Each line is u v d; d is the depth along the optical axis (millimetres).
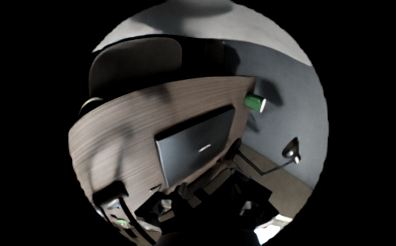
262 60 655
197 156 385
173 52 420
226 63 918
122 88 339
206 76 290
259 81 770
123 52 259
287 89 600
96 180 147
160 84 201
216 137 420
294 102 588
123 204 167
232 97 421
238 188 135
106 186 177
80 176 88
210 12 85
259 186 554
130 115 183
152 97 202
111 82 289
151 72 399
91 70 177
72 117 187
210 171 592
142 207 76
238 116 550
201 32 231
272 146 879
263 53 611
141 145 231
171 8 62
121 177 214
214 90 325
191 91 266
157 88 200
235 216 65
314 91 356
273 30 67
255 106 482
